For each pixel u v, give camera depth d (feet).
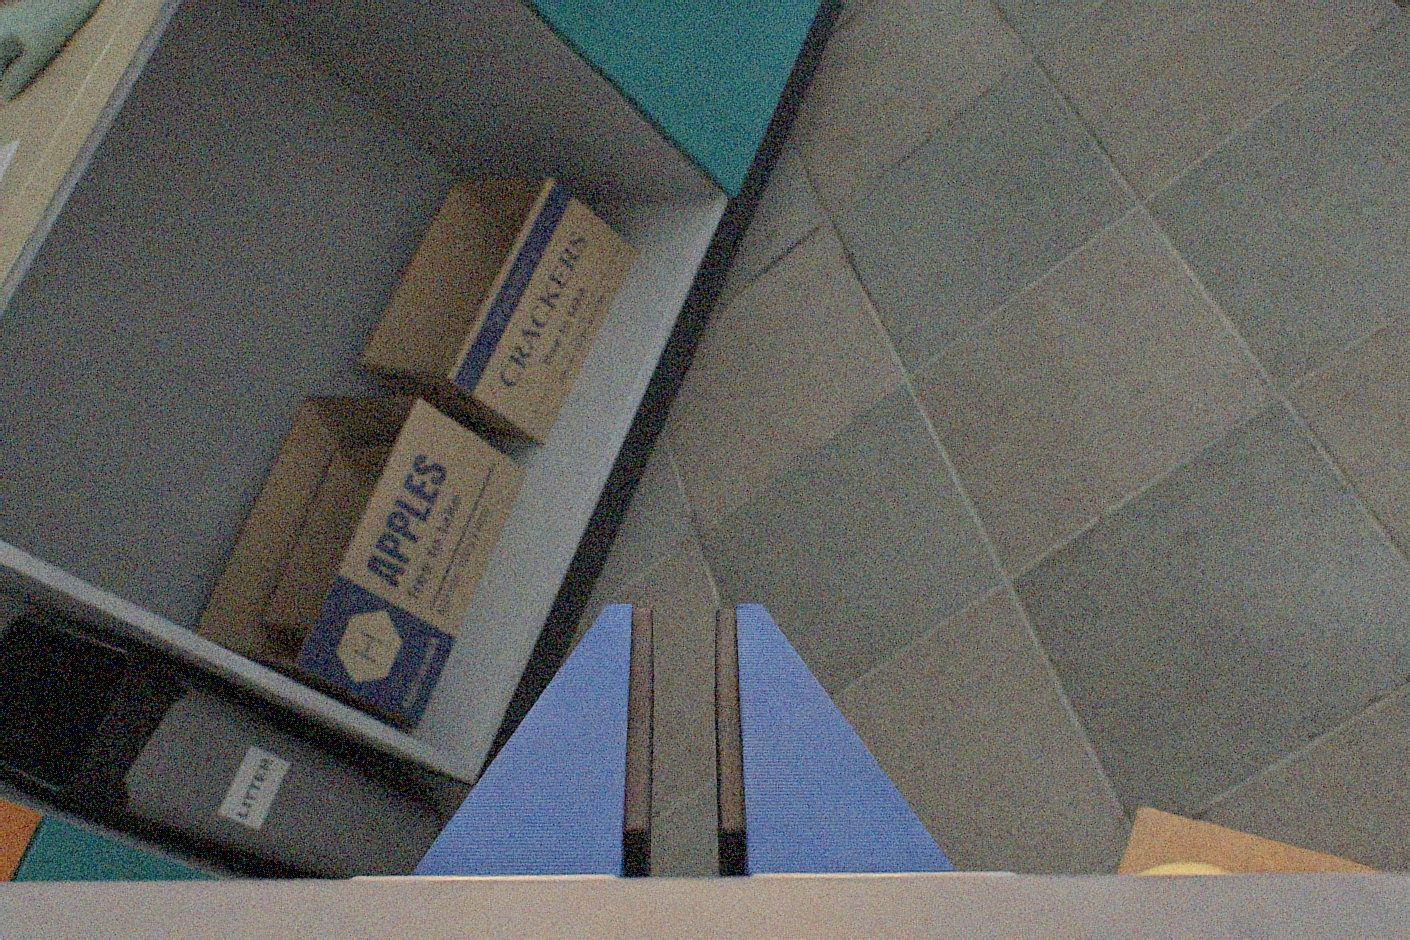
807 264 6.994
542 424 6.947
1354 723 4.544
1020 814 5.073
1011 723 5.251
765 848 0.420
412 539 6.529
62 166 4.930
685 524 6.696
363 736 6.152
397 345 7.219
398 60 7.019
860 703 5.679
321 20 6.948
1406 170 5.300
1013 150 6.518
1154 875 0.324
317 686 6.598
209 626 6.810
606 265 7.086
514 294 6.764
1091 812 4.923
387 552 6.444
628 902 0.315
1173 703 4.922
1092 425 5.615
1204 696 4.869
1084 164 6.231
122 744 5.644
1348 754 4.512
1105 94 6.338
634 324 6.965
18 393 6.524
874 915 0.313
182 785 5.838
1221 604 4.978
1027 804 5.074
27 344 6.535
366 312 7.651
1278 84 5.811
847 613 5.912
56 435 6.646
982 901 0.316
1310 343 5.219
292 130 7.308
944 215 6.593
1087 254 6.004
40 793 6.168
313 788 6.254
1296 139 5.644
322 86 7.399
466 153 7.650
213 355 7.113
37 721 6.524
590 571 6.846
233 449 7.214
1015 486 5.702
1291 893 0.318
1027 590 5.458
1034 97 6.588
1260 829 4.568
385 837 6.531
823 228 7.041
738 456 6.690
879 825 0.427
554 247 6.879
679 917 0.312
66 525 6.702
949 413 6.062
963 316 6.255
